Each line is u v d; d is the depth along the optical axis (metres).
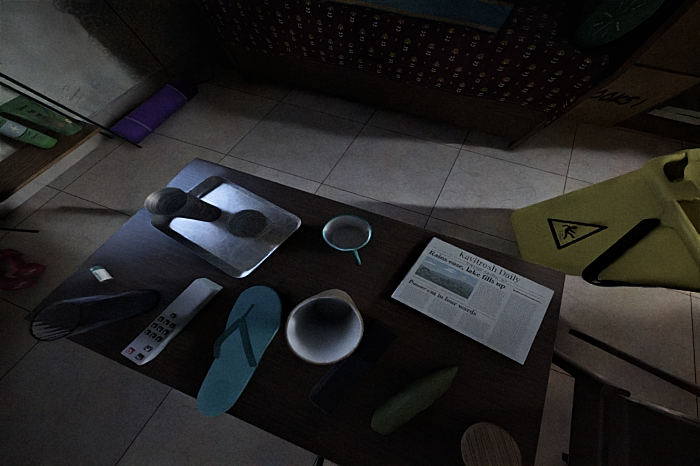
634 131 1.005
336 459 0.252
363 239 0.353
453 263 0.338
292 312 0.216
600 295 0.714
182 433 0.565
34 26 0.662
